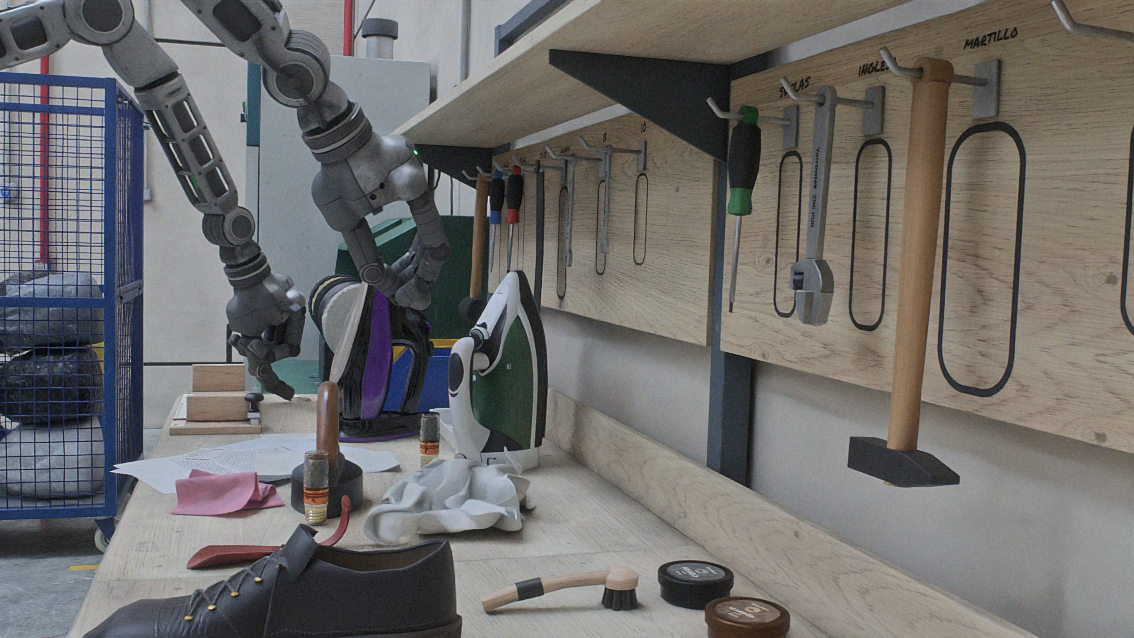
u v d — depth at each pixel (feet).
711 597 3.166
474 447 4.883
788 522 3.211
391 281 4.582
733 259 3.218
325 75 3.961
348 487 4.126
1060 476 2.361
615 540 3.887
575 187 5.438
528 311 5.065
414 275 4.557
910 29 2.661
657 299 4.324
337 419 4.141
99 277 20.238
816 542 3.050
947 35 2.516
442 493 4.048
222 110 20.682
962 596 2.686
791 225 3.251
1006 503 2.533
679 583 3.165
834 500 3.291
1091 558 2.267
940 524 2.779
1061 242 2.153
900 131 2.702
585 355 5.770
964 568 2.681
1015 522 2.501
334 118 4.058
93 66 19.904
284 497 4.359
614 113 5.342
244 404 5.836
